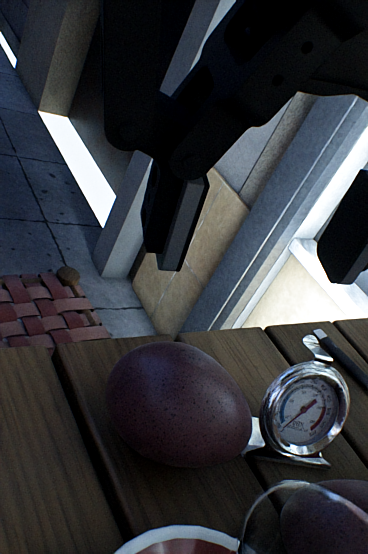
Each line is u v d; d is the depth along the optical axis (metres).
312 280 1.054
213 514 0.250
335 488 0.234
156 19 0.107
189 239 0.156
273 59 0.112
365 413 0.368
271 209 1.010
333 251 0.186
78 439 0.250
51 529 0.212
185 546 0.214
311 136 0.931
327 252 0.190
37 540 0.206
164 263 0.162
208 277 1.258
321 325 0.437
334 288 0.980
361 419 0.360
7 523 0.206
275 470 0.290
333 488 0.234
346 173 0.991
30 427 0.244
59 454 0.239
